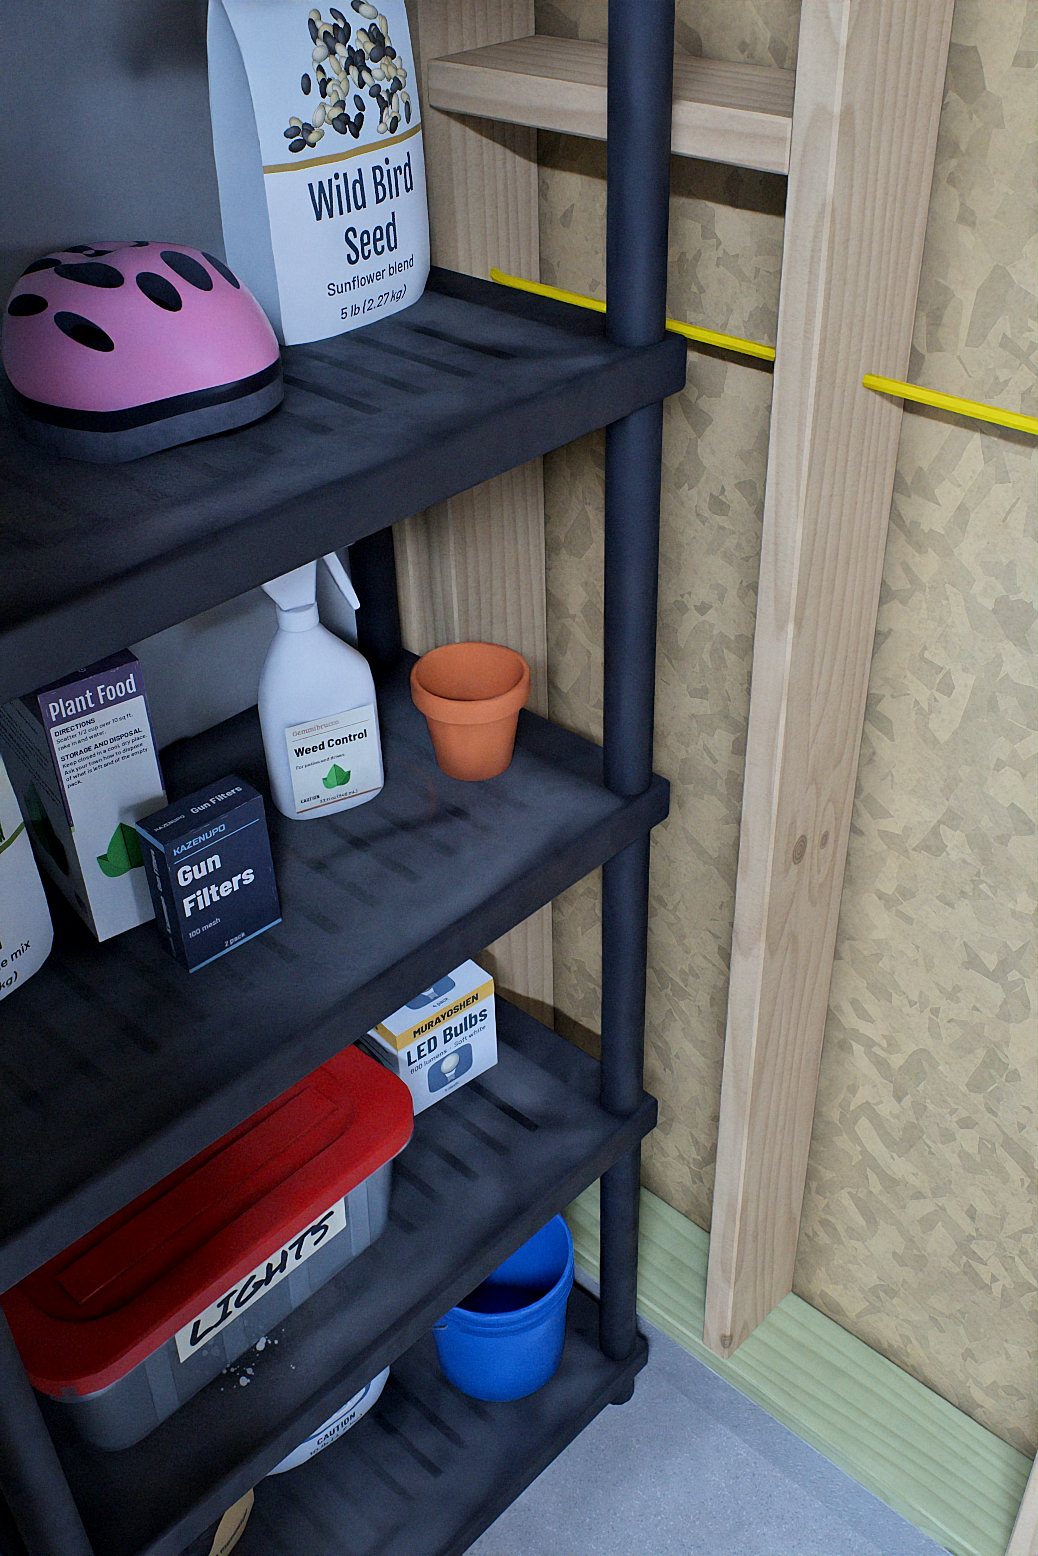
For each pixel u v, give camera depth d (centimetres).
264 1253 131.5
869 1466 173.0
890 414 122.4
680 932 175.8
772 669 127.8
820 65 100.5
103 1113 108.7
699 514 144.8
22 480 97.2
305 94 106.8
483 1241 150.3
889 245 112.3
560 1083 167.1
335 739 132.5
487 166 134.9
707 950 173.8
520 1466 178.3
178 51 120.3
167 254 97.5
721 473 140.6
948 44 107.6
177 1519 128.3
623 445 118.5
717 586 147.4
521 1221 152.5
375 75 110.8
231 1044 113.9
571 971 195.6
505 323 118.7
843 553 125.8
